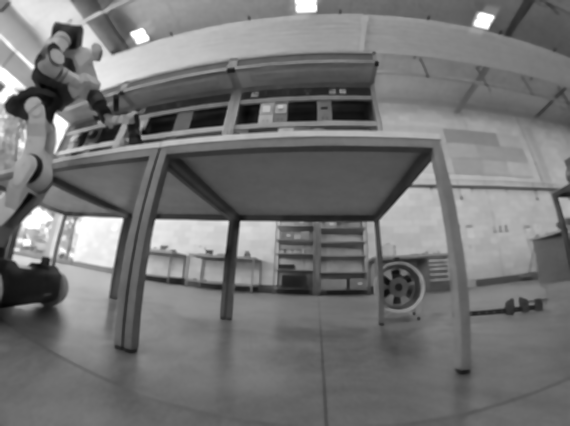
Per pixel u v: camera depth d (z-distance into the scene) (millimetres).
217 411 335
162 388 381
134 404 293
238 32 4637
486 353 554
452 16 4402
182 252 6212
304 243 5940
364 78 1469
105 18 4029
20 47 3631
